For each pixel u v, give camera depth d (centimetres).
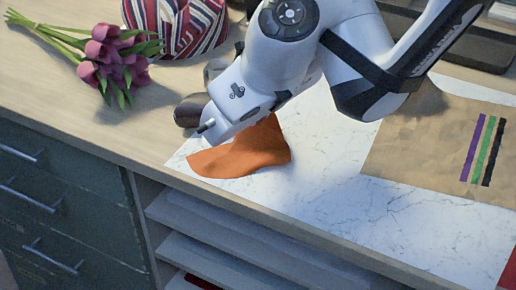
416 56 86.6
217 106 101.3
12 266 190.9
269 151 121.7
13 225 173.9
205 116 106.4
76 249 163.7
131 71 134.0
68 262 170.4
